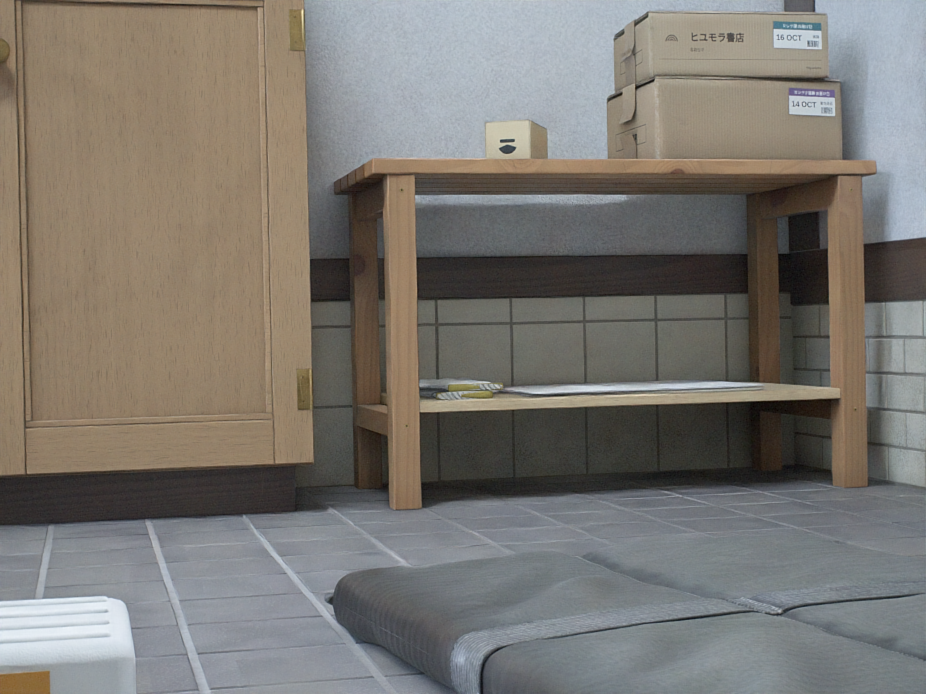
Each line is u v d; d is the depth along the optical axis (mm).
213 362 1923
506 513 1922
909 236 2111
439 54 2330
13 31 1861
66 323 1882
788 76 2172
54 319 1879
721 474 2350
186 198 1915
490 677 895
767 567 1172
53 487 1922
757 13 2164
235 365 1930
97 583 1451
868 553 1223
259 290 1936
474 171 1999
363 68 2304
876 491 2077
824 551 1229
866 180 2223
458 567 1193
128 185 1899
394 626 1060
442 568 1186
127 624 425
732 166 2082
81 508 1930
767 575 1141
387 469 2308
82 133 1886
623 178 2115
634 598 1050
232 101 1928
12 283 1862
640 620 976
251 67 1933
